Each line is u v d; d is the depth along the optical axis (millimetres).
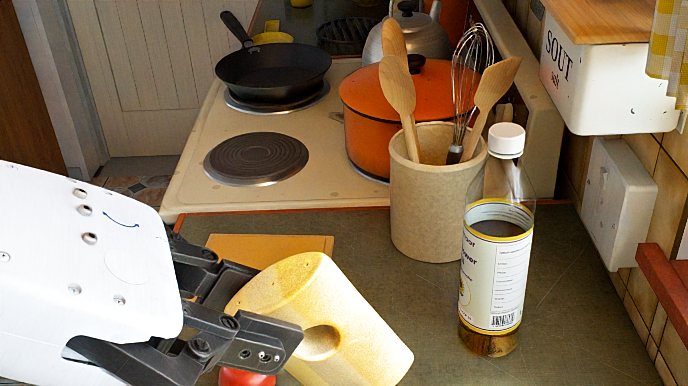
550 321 801
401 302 841
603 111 645
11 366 260
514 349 767
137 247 306
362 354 378
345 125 1105
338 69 1489
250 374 691
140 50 2772
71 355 272
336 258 921
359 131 1058
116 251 292
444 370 746
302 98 1342
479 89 741
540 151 978
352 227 980
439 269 891
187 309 305
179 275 358
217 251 924
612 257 765
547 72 737
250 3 2651
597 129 656
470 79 1075
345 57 1540
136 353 274
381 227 976
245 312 326
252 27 1741
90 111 2864
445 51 1309
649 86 631
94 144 2937
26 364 261
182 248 347
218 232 985
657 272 682
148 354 277
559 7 667
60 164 2775
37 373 265
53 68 2606
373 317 375
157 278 297
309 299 342
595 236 816
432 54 1287
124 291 275
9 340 253
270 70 1460
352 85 1084
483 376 736
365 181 1092
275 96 1305
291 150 1166
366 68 1135
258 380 691
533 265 889
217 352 306
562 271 876
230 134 1253
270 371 349
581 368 739
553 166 992
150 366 272
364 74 1106
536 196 1021
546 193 1018
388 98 792
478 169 843
